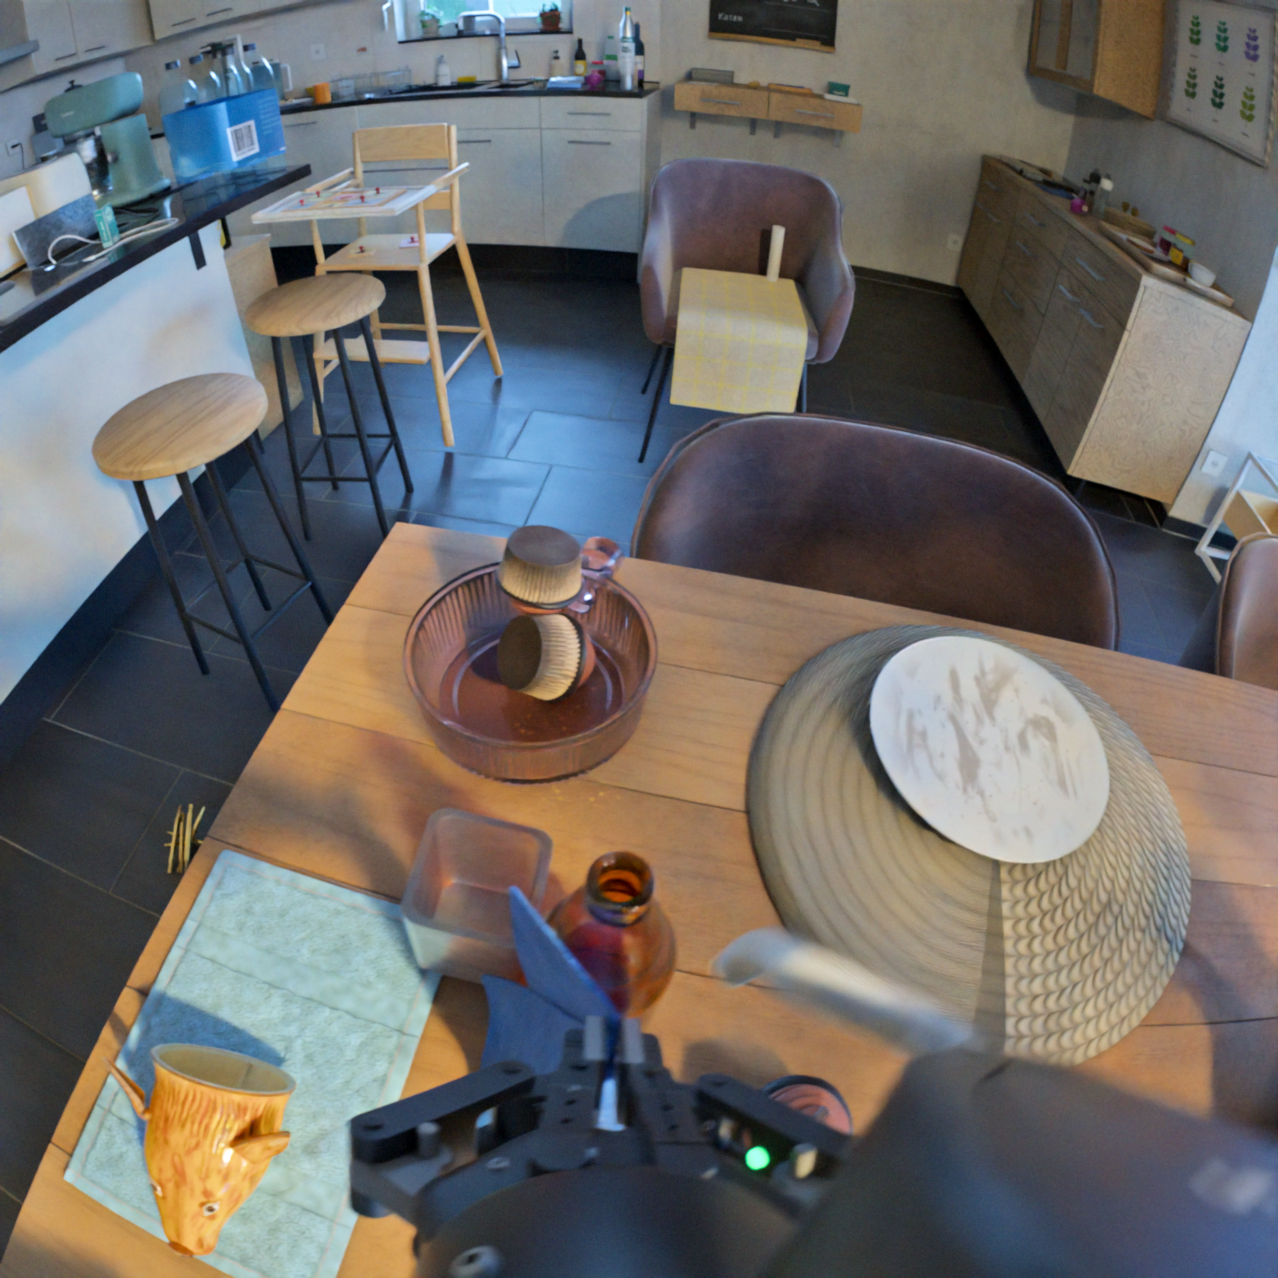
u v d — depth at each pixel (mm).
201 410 1155
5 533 1295
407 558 667
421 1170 136
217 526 1977
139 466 1048
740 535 805
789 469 767
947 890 416
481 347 2689
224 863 455
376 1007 389
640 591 625
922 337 2772
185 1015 382
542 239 3118
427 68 3075
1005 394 2430
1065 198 2025
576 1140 131
